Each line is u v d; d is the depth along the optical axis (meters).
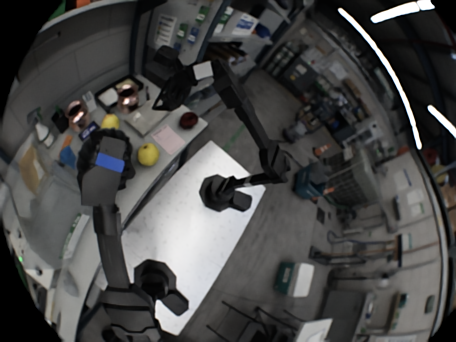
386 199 2.103
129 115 0.479
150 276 0.357
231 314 1.009
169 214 0.572
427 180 1.182
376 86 2.997
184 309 0.367
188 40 0.429
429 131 1.802
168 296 0.367
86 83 0.312
